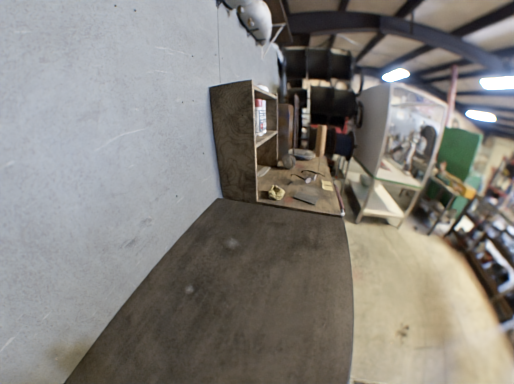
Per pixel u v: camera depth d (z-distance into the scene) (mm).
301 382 113
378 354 389
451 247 810
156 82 264
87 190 169
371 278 979
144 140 292
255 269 371
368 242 1367
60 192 112
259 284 330
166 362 134
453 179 789
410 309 558
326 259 375
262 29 568
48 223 87
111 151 211
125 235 267
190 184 505
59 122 87
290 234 479
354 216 1800
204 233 494
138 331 176
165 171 384
